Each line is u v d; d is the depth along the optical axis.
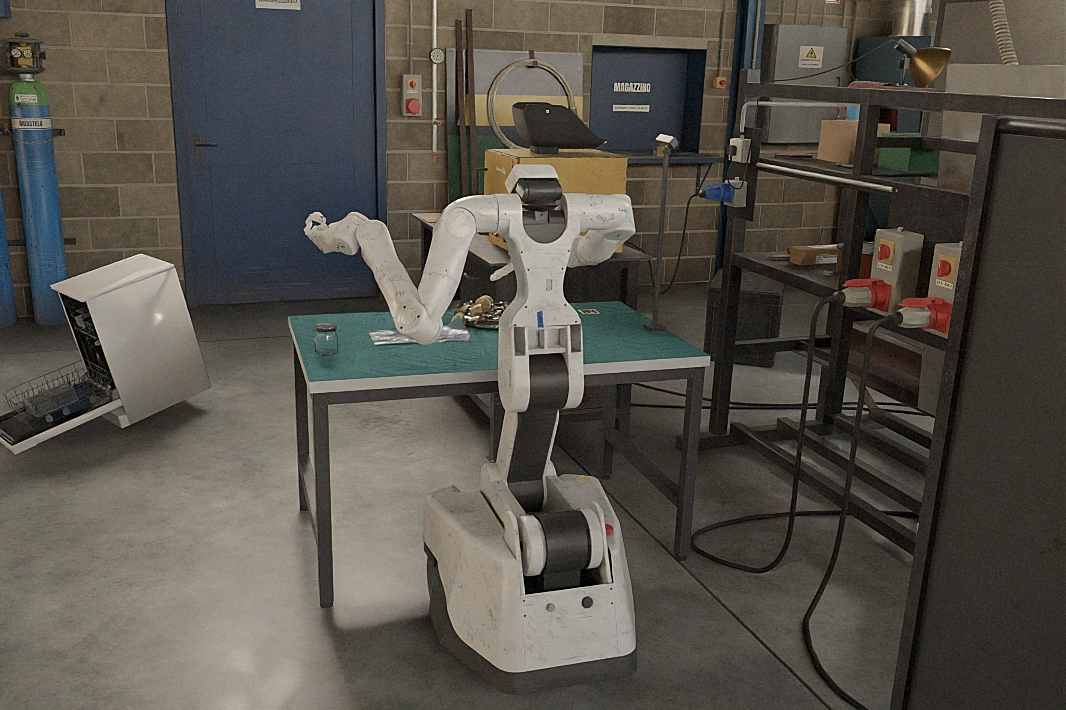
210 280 6.422
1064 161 1.467
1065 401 1.495
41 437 4.084
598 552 2.551
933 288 2.885
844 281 3.409
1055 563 1.533
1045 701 1.571
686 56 7.391
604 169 3.904
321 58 6.277
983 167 1.595
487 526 2.696
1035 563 1.570
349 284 6.748
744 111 3.887
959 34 6.468
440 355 3.038
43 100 5.589
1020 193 1.546
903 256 3.013
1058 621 1.536
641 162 6.919
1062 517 1.515
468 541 2.630
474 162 6.603
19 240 5.898
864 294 3.046
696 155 7.187
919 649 1.837
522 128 3.881
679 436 4.285
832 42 7.243
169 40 5.911
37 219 5.712
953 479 1.725
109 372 4.267
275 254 6.520
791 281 3.702
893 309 3.058
